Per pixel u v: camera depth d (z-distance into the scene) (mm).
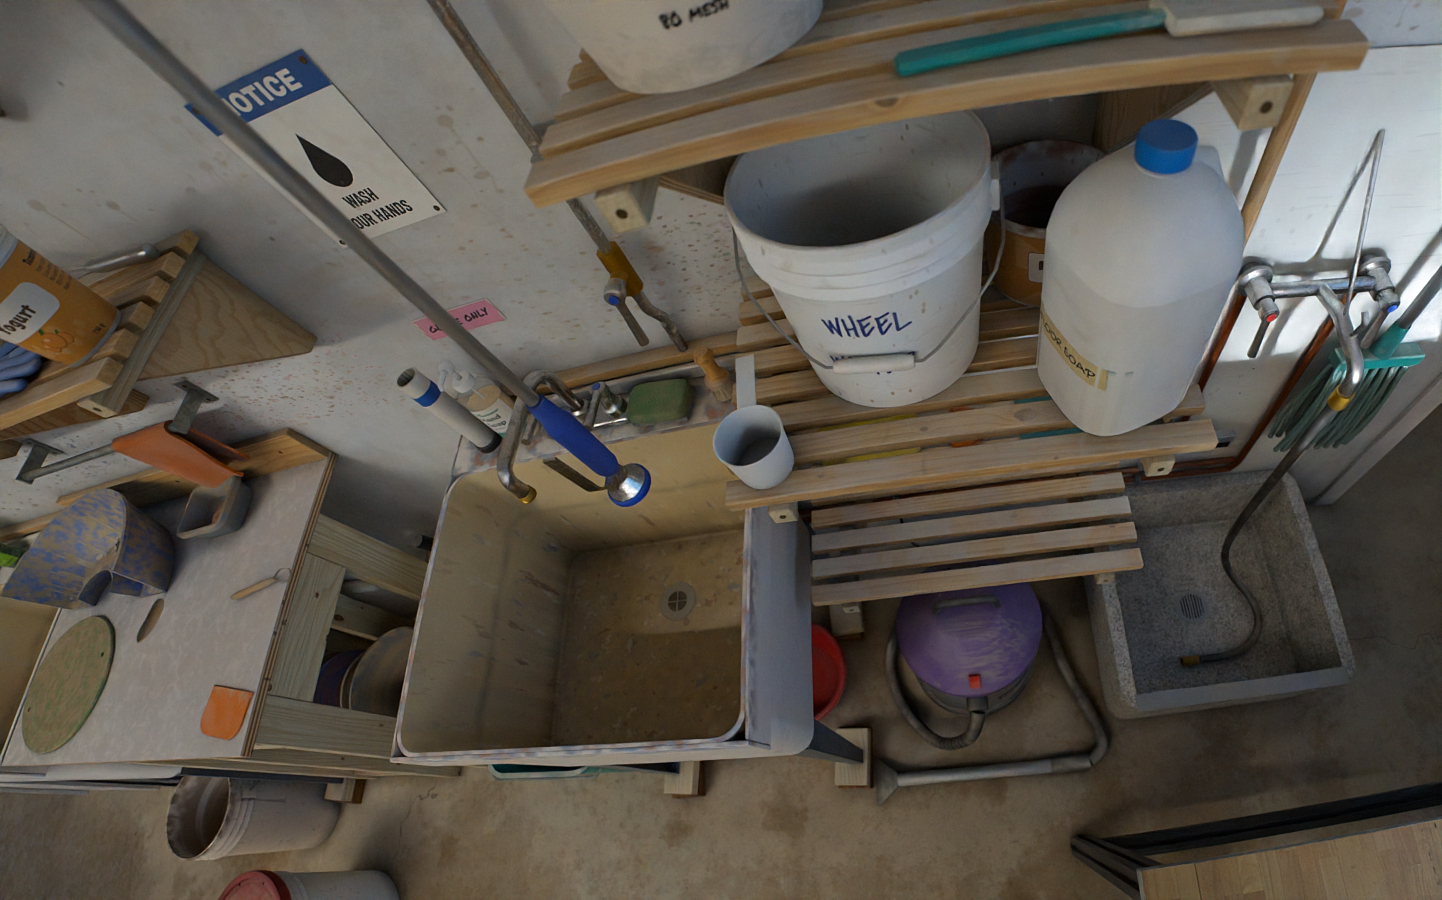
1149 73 309
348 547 1080
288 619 946
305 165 558
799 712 990
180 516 1074
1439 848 639
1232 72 308
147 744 874
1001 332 696
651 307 793
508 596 1066
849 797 1552
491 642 1010
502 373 498
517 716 1048
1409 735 1390
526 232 692
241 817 1434
